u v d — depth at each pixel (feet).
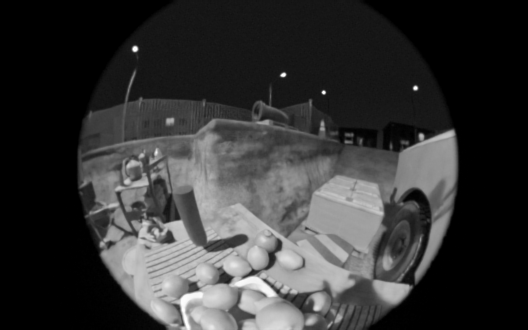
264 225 1.263
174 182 6.307
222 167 3.085
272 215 3.883
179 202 0.574
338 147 14.235
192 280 0.409
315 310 0.198
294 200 4.918
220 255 0.748
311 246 2.341
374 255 1.858
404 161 1.871
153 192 1.919
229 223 1.249
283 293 0.428
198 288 0.360
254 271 0.631
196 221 0.666
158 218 2.587
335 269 0.561
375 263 1.482
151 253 0.437
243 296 0.323
